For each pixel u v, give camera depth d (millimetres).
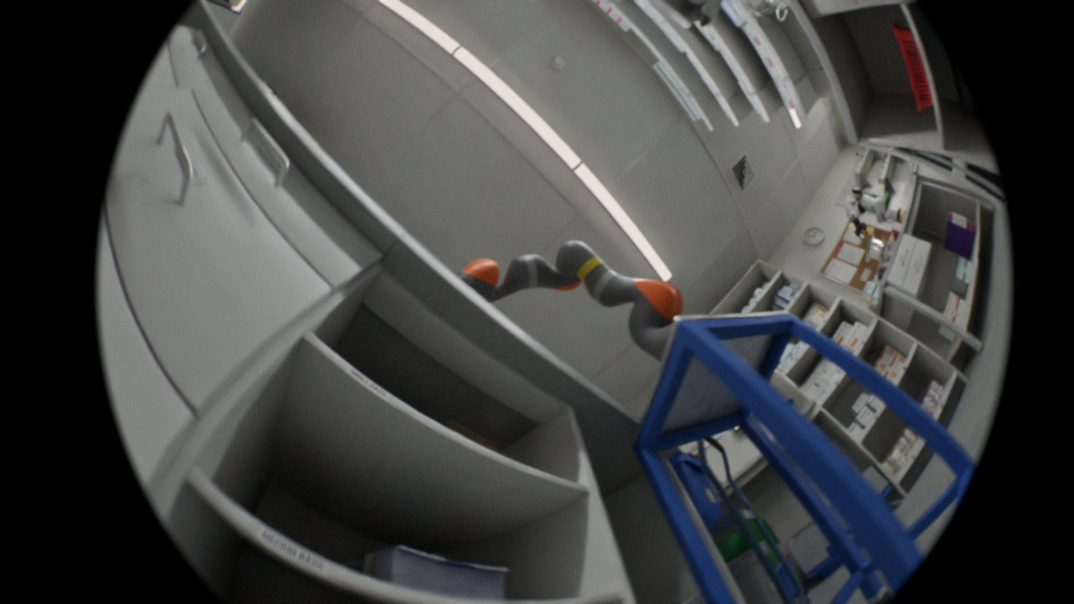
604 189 1726
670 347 487
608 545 247
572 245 1059
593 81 1492
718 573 233
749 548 513
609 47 1401
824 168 2025
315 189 289
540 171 1673
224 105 129
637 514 613
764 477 1156
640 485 687
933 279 593
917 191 618
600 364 2337
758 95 876
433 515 311
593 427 568
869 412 711
